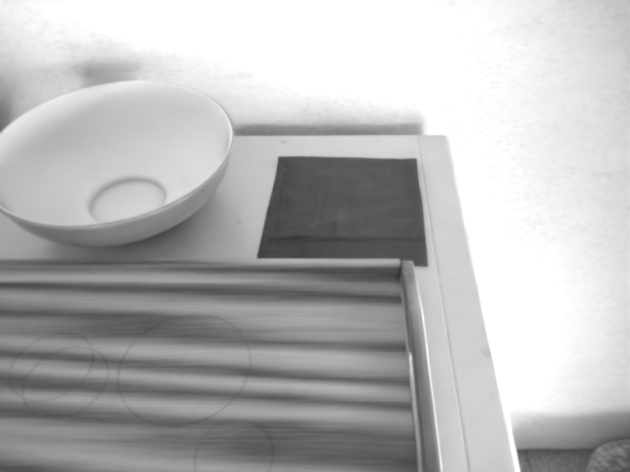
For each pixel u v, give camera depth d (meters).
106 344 0.532
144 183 0.687
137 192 0.676
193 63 0.734
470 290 0.575
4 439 0.470
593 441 1.318
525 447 1.340
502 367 1.141
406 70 0.734
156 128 0.703
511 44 0.709
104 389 0.500
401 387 0.495
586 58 0.718
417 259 0.601
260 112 0.778
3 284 0.585
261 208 0.665
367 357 0.516
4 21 0.702
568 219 0.889
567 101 0.758
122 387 0.501
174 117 0.699
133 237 0.553
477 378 0.507
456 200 0.667
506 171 0.833
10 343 0.535
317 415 0.479
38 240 0.637
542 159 0.818
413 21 0.693
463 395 0.496
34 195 0.629
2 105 0.779
